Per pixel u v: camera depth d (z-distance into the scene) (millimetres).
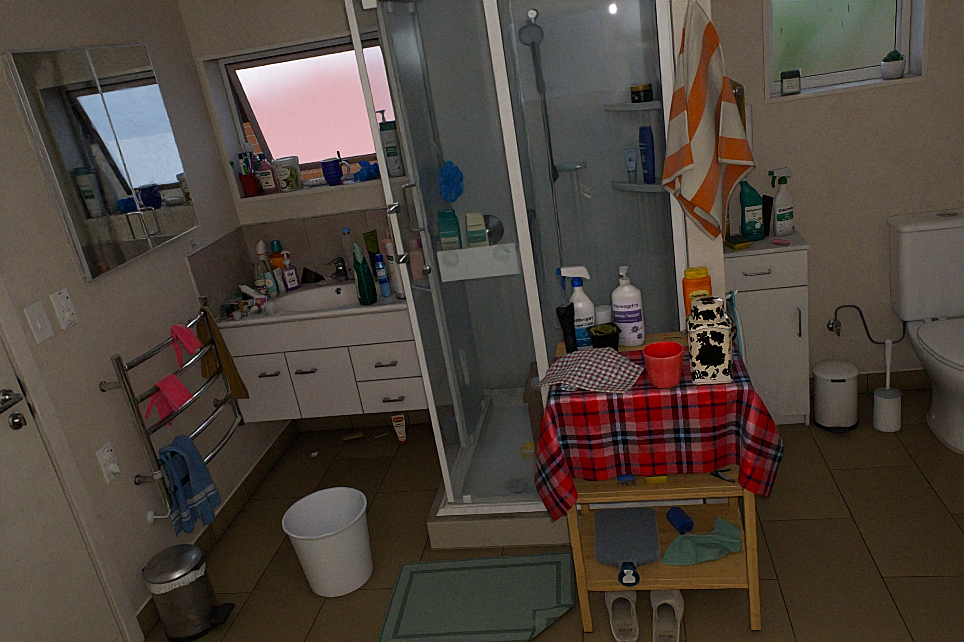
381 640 2443
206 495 2807
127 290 2744
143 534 2706
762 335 3104
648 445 2061
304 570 2694
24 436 2242
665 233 3270
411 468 3427
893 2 2986
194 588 2565
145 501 2733
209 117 3404
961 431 2872
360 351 3183
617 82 3093
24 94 2320
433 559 2796
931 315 3081
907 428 3099
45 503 2295
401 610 2561
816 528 2623
